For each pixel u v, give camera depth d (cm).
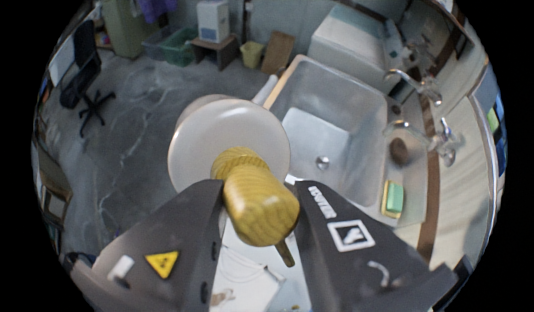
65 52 135.0
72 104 86.0
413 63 56.2
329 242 5.2
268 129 11.6
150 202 112.4
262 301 32.3
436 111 43.9
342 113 88.6
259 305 31.7
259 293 33.5
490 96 17.2
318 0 113.9
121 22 124.6
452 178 29.3
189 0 148.8
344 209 7.0
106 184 111.0
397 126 35.1
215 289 32.8
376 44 80.6
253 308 31.2
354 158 81.1
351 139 95.1
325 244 5.2
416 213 37.6
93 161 116.9
